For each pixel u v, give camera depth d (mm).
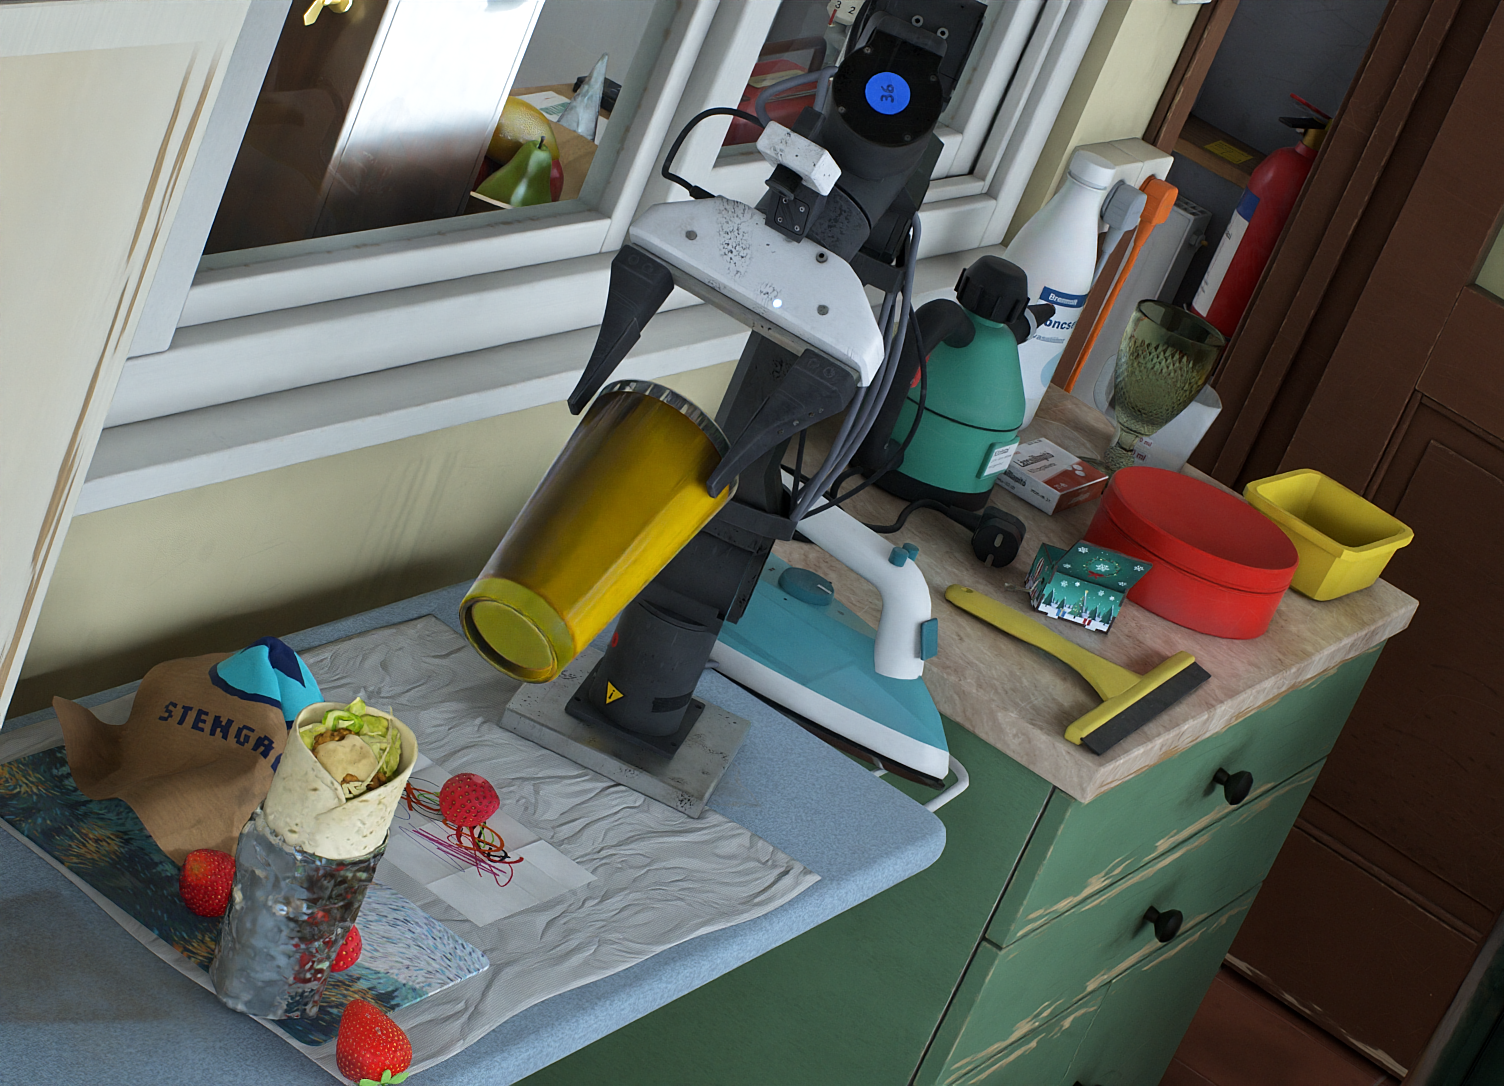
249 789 2038
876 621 2673
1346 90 4658
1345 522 3182
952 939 2679
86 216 1202
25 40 1123
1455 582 4245
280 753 2052
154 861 2020
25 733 2095
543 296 2593
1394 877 4348
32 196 1170
